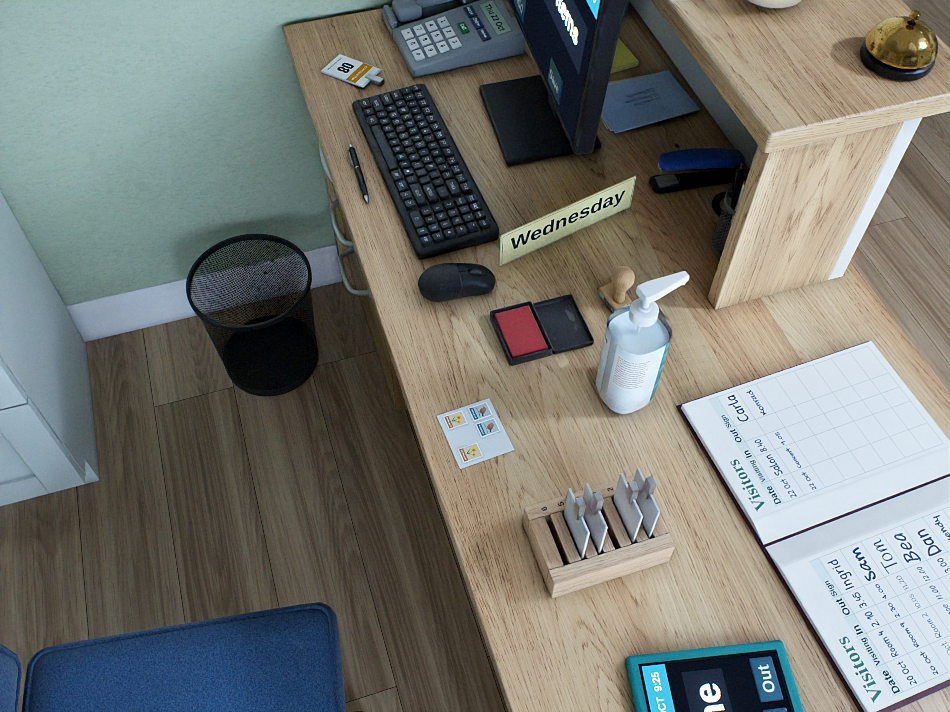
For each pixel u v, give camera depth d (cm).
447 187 143.3
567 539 106.3
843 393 122.6
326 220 215.0
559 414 121.6
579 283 134.8
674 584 108.1
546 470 116.7
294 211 209.7
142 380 212.9
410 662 176.0
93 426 204.8
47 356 181.5
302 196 206.9
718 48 112.3
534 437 119.5
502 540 111.0
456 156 147.3
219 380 213.1
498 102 156.2
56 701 126.5
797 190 115.7
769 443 118.0
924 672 101.5
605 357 115.8
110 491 196.2
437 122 151.2
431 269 131.7
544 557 105.0
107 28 162.0
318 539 190.4
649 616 105.8
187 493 196.2
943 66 110.8
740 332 129.9
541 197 145.0
